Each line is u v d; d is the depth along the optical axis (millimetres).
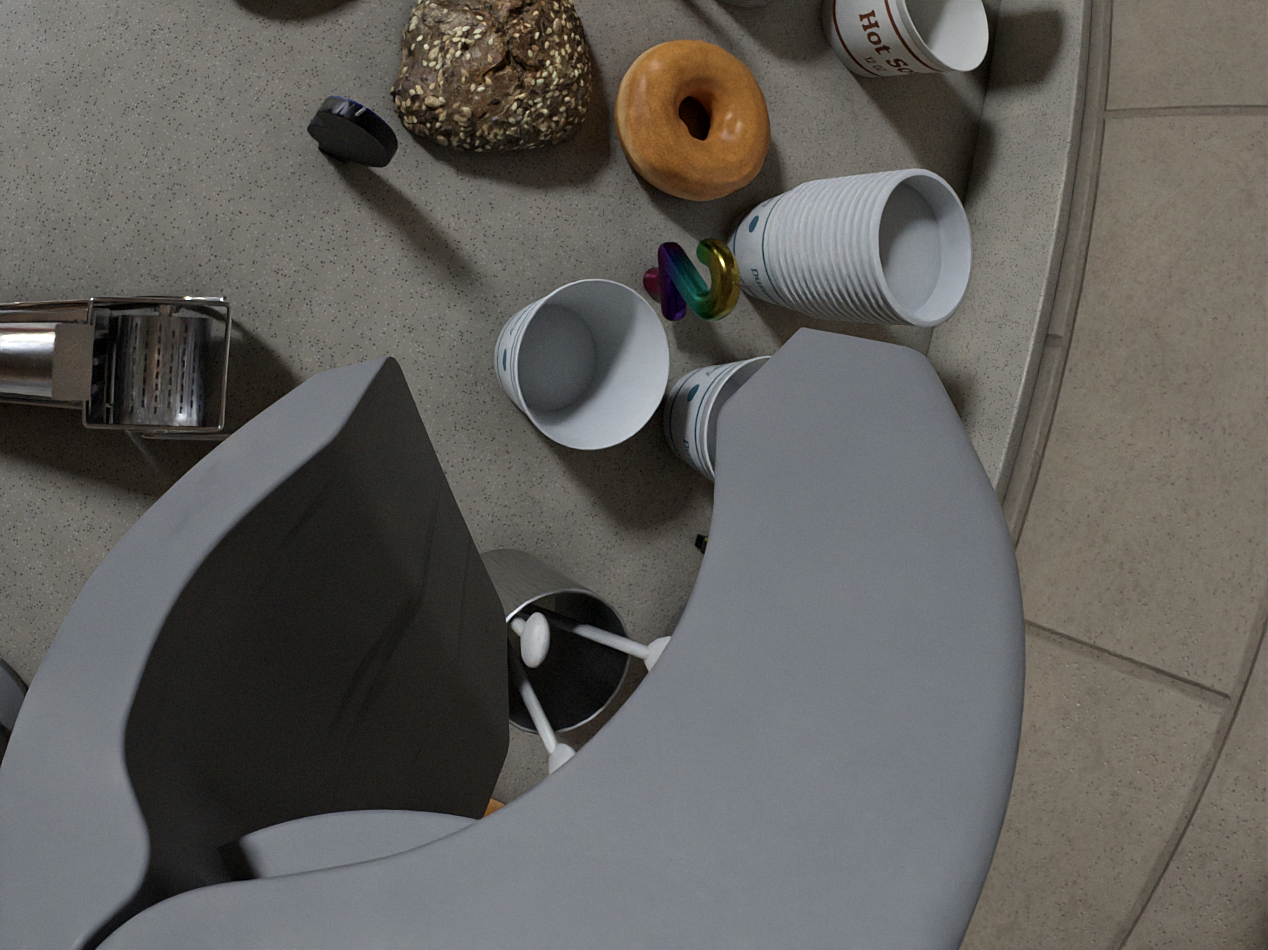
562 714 407
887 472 65
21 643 314
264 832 57
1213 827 325
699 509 517
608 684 411
